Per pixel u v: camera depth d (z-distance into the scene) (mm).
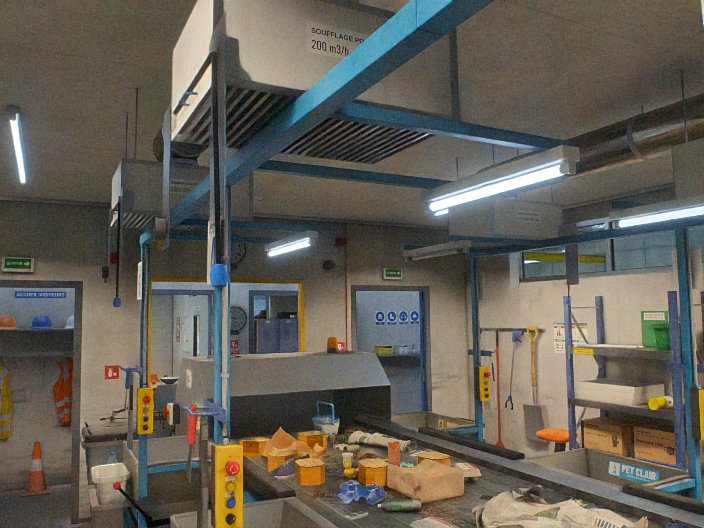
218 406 1710
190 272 5631
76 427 5061
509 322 6441
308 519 2281
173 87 1530
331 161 4001
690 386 2783
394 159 3971
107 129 3245
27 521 5052
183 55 1426
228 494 1669
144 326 3161
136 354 5344
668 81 2658
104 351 5222
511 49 2328
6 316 5920
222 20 1088
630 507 2470
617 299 5223
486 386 4124
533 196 5281
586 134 3188
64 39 2183
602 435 4874
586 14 2053
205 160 3927
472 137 1388
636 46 2303
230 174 1676
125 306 5335
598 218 5431
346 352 4760
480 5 771
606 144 3027
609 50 2339
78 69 2452
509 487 2895
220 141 1072
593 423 4956
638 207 2305
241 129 1448
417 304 8460
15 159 3682
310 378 4177
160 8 1979
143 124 3173
